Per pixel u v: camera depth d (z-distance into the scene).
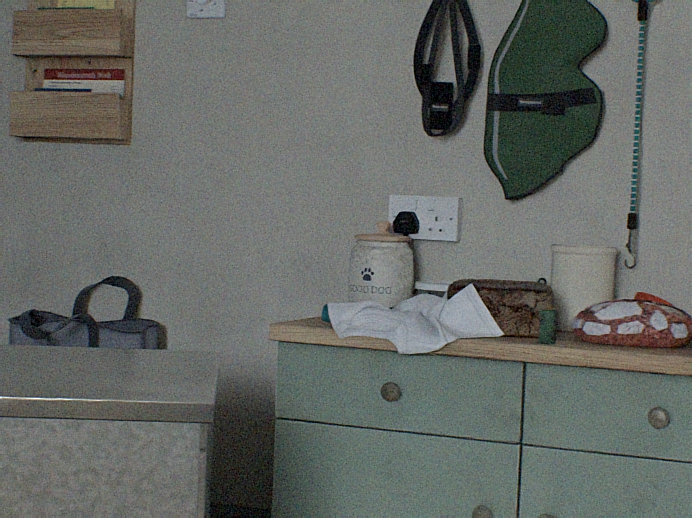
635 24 2.804
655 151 2.796
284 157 3.095
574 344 2.508
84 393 2.017
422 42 2.927
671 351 2.456
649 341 2.495
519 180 2.858
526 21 2.813
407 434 2.582
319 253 3.070
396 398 2.561
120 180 3.250
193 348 3.190
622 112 2.818
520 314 2.586
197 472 1.986
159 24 3.203
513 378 2.506
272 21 3.098
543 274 2.886
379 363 2.600
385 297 2.846
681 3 2.770
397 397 2.561
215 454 3.176
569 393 2.469
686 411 2.394
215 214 3.161
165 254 3.211
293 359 2.664
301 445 2.662
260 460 3.134
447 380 2.551
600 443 2.450
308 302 3.082
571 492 2.471
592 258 2.723
